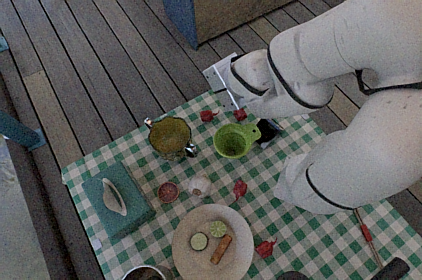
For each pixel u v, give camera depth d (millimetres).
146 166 698
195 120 761
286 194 645
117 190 593
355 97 1691
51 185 1417
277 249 612
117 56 1822
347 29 247
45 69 1768
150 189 671
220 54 1839
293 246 615
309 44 290
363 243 620
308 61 301
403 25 218
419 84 222
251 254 587
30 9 2018
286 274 585
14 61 1810
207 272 582
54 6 2039
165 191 665
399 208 1382
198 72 1766
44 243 1242
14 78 1731
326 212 370
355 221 642
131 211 573
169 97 1676
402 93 232
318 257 605
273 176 690
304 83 332
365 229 626
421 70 235
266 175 691
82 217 639
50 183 1422
